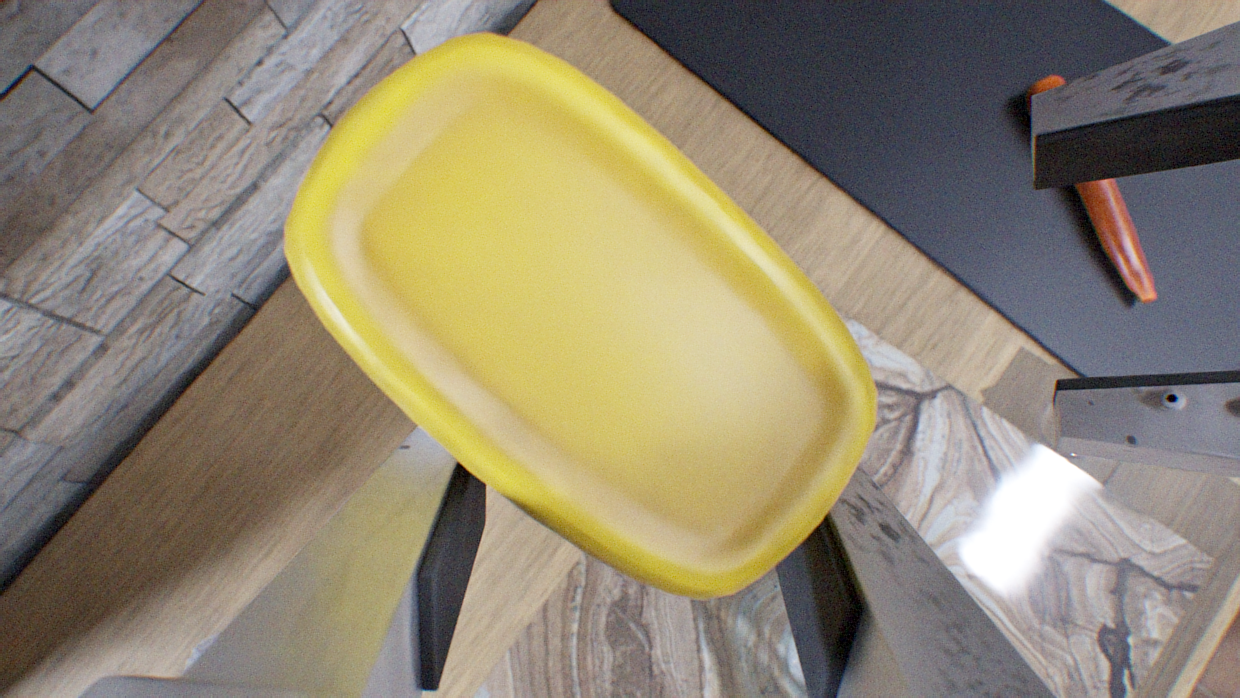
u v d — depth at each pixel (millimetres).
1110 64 546
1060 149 122
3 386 433
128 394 515
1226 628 451
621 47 584
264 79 449
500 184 74
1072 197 522
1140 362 489
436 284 74
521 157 75
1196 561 459
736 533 80
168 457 524
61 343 448
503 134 74
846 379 80
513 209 75
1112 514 470
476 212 74
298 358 536
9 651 497
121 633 495
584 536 77
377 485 91
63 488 518
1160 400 104
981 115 542
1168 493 472
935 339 507
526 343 76
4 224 375
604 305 77
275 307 548
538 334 76
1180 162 124
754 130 557
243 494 513
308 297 75
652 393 78
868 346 508
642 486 78
